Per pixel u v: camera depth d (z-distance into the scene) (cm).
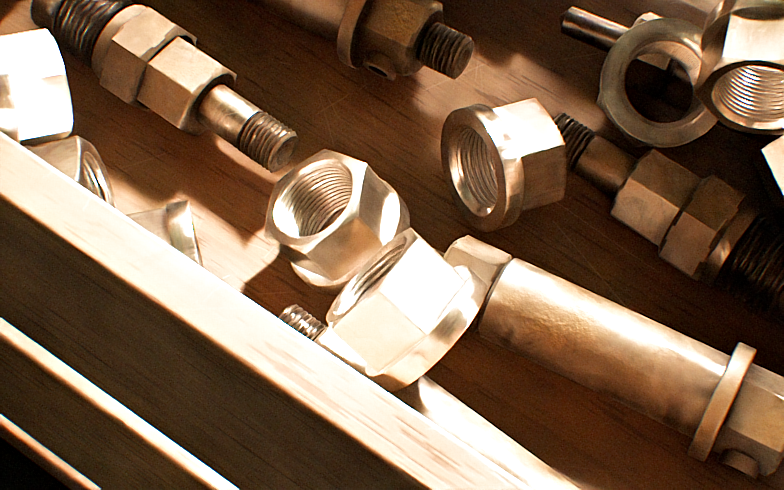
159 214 39.4
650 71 44.1
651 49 42.5
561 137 41.2
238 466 28.2
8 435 39.3
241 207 43.1
